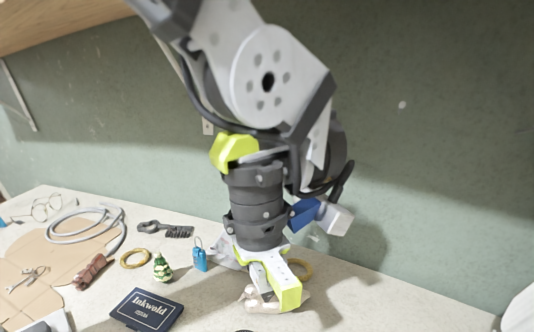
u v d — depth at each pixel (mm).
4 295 417
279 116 154
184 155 481
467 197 291
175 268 444
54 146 663
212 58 120
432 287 406
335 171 211
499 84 206
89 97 480
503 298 347
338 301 381
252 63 125
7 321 375
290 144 167
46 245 521
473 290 367
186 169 505
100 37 372
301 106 153
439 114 250
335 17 234
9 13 228
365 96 275
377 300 381
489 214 289
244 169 185
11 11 224
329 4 228
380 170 328
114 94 448
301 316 363
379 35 228
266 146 189
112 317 374
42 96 540
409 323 349
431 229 344
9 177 971
